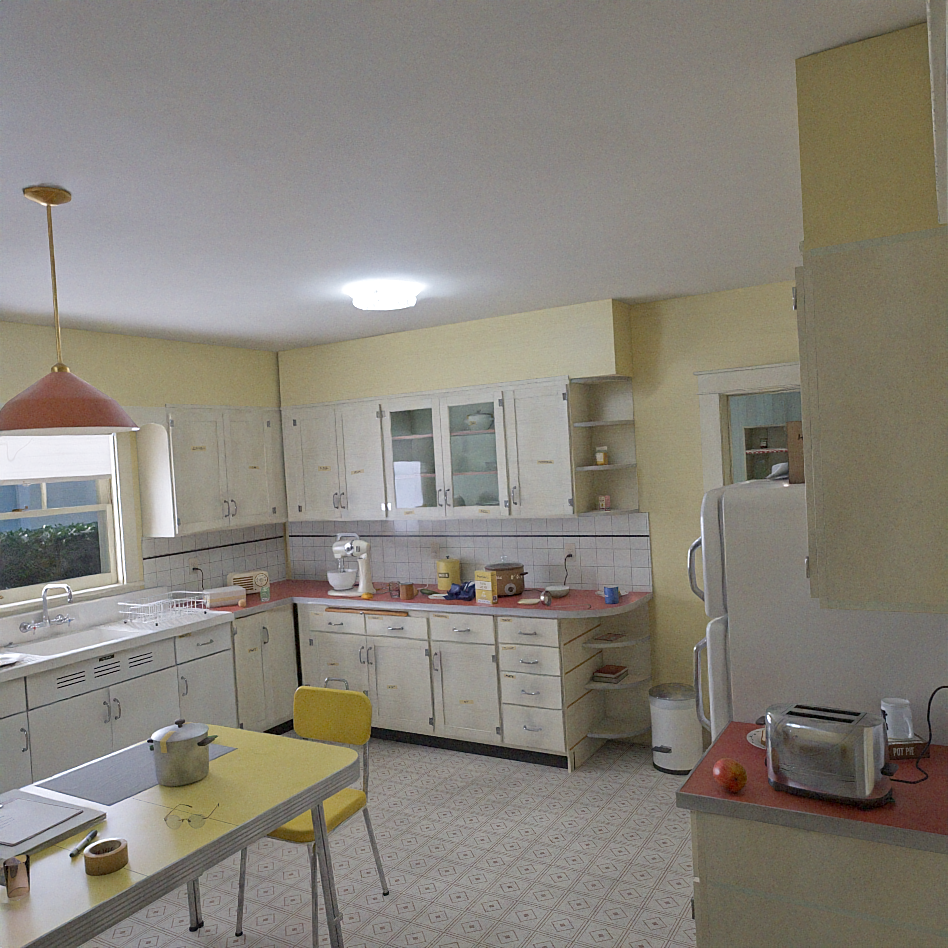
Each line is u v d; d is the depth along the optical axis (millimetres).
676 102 1965
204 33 1532
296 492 5724
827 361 1772
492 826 3839
